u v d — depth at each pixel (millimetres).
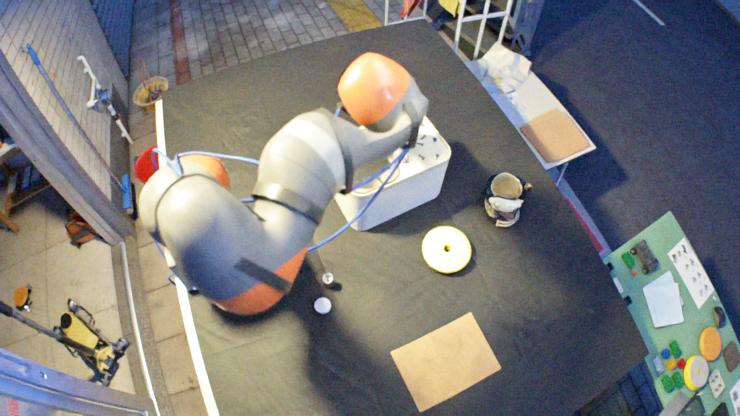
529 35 2765
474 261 1213
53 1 1540
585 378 1009
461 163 1398
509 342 1083
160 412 1736
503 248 1234
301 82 1606
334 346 1088
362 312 1138
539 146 1851
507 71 2131
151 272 2136
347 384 1034
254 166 1394
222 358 1063
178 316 2012
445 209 1305
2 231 2252
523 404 987
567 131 1904
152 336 1946
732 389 1024
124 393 1492
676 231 1424
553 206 1310
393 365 1060
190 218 483
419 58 1684
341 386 1031
